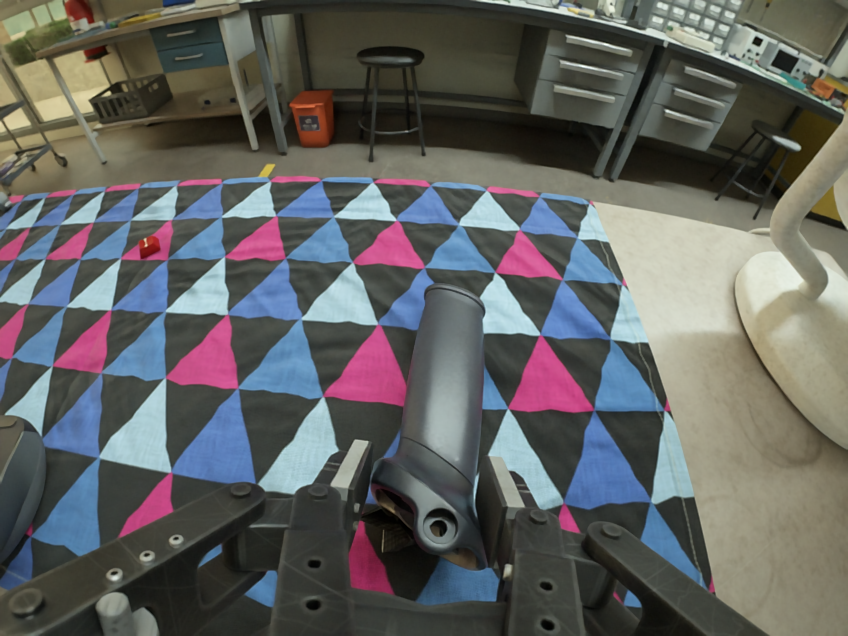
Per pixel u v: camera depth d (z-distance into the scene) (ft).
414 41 5.597
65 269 0.759
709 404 0.631
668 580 0.190
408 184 0.994
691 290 0.827
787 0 3.734
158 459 0.512
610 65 4.085
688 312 0.779
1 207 0.913
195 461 0.519
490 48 5.629
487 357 0.671
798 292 0.696
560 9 3.907
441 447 0.446
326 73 6.102
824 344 0.600
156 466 0.505
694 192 5.899
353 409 0.596
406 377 0.638
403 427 0.484
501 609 0.177
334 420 0.582
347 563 0.177
